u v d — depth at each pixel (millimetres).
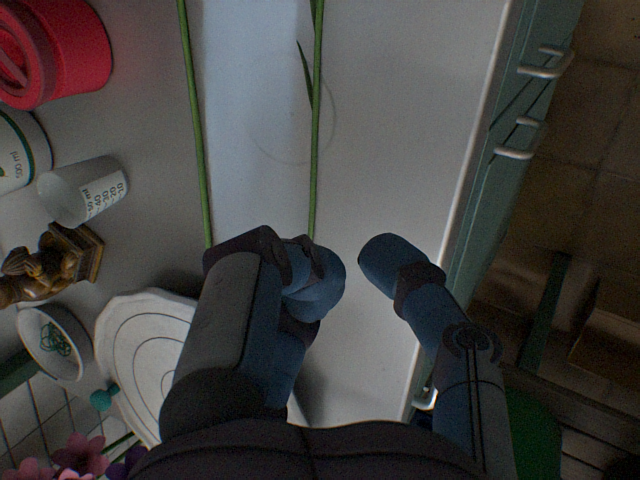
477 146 311
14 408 770
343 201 360
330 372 442
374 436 89
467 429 132
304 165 362
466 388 142
